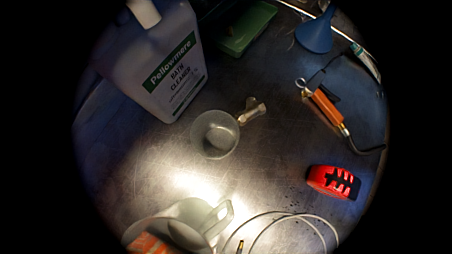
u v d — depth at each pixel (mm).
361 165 281
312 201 262
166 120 266
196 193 263
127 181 265
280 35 374
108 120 294
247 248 238
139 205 253
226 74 334
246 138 294
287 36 374
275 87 327
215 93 320
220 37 361
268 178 273
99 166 270
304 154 287
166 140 289
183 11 158
